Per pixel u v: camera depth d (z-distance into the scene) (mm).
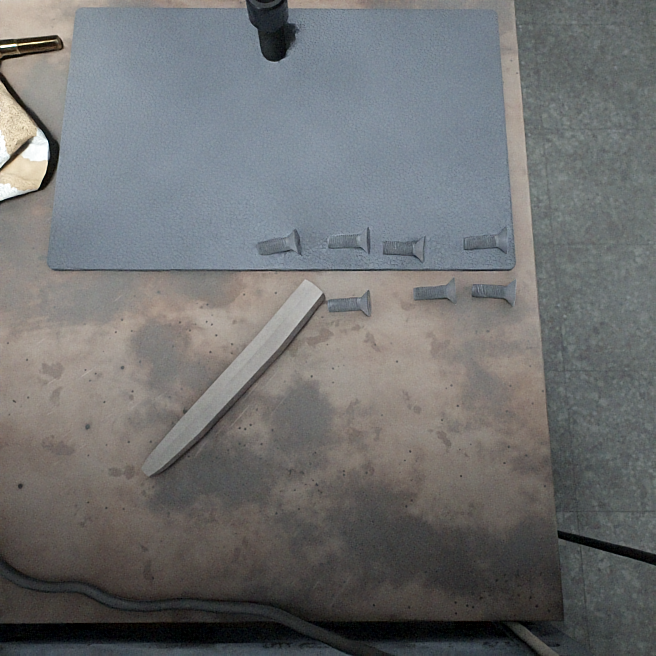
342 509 384
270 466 389
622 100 1418
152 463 374
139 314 412
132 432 394
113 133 437
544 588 374
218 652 364
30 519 381
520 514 384
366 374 404
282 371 404
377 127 440
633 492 1212
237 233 420
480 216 425
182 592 371
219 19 460
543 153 1384
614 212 1352
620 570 1178
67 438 392
